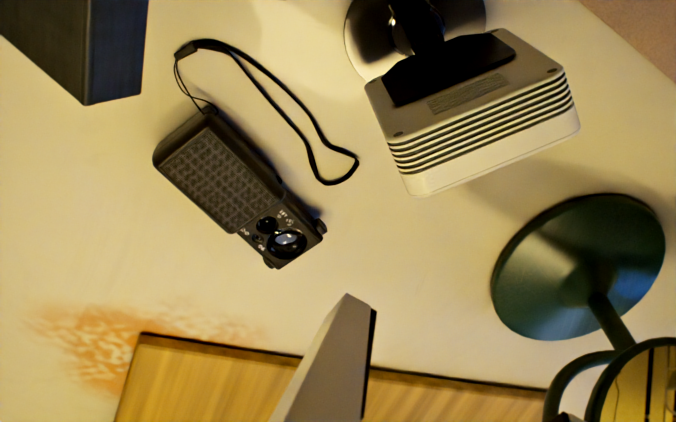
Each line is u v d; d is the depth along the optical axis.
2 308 0.419
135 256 0.413
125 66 0.219
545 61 0.272
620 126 0.417
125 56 0.217
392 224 0.431
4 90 0.343
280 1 0.342
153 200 0.394
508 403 0.531
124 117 0.363
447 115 0.264
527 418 0.546
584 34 0.379
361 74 0.369
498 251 0.457
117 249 0.409
